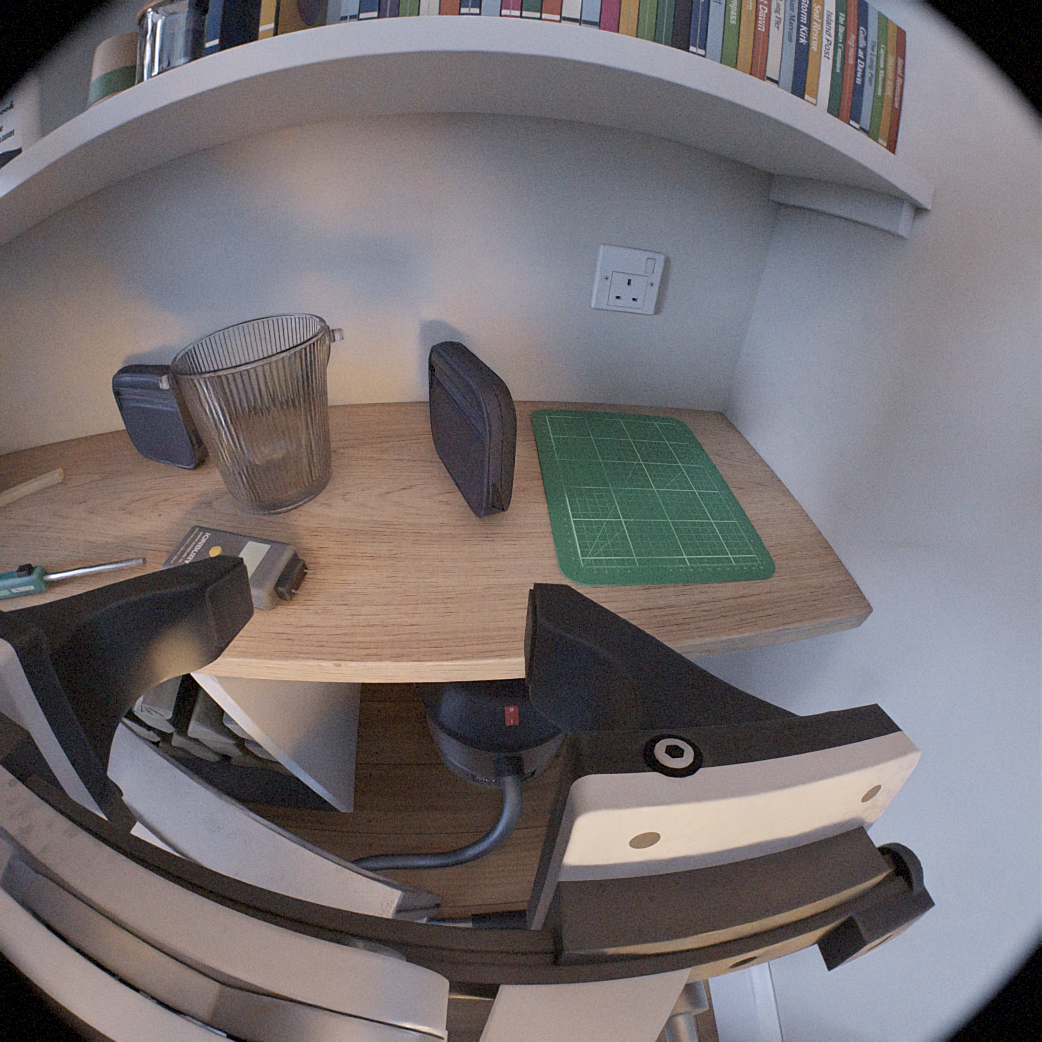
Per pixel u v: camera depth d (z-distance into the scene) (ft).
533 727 1.906
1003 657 0.637
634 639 0.261
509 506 1.405
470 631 1.054
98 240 1.055
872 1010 0.539
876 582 1.157
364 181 1.234
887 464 1.097
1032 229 0.363
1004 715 0.594
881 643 1.114
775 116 0.585
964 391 0.757
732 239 1.484
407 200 1.314
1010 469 0.635
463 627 1.061
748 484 1.613
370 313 1.604
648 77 0.562
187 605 0.270
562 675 0.271
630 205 1.392
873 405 1.128
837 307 1.206
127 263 1.182
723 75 0.531
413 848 2.193
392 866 2.028
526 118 1.134
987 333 0.631
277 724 1.485
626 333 1.781
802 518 1.483
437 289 1.577
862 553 1.226
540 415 1.848
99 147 0.466
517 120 1.138
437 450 1.577
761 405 1.767
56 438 1.612
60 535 1.128
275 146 1.057
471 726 1.891
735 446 1.829
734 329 1.783
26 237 0.857
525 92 0.811
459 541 1.276
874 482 1.161
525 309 1.675
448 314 1.655
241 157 1.049
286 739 1.547
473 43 0.494
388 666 0.975
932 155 0.565
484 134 1.168
